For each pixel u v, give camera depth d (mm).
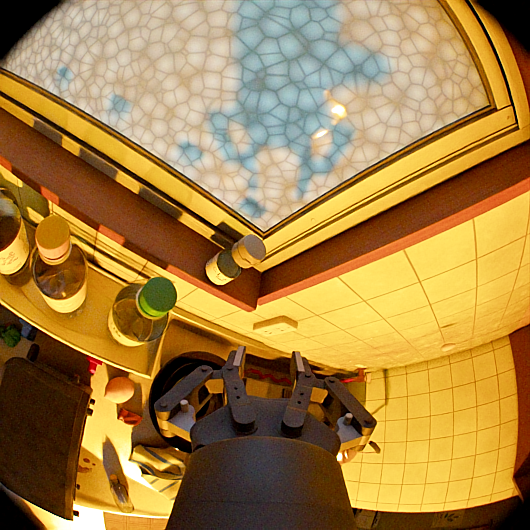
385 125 183
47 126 154
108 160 233
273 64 148
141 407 386
